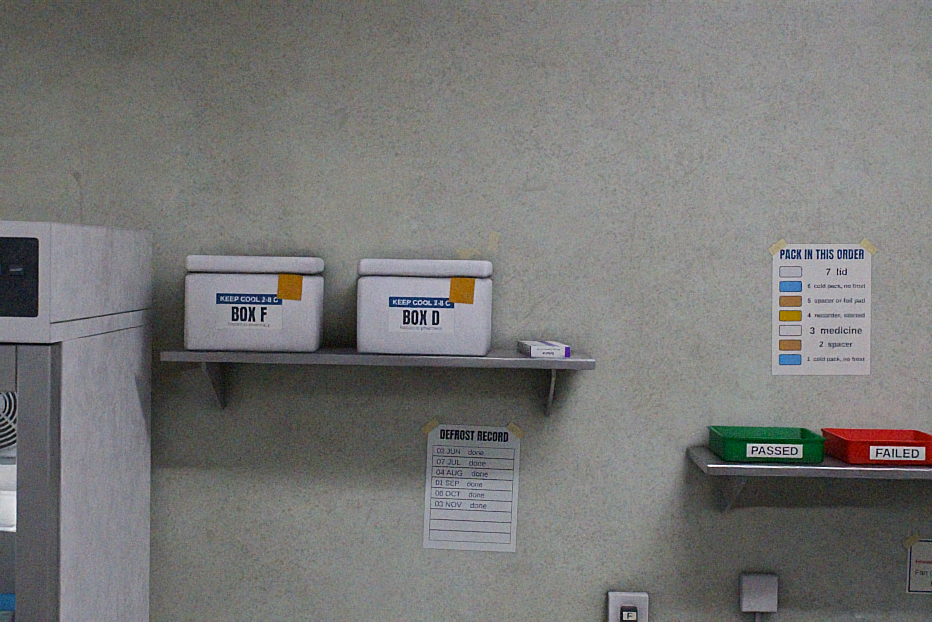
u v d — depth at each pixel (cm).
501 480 288.3
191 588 290.1
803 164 285.0
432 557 289.2
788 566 288.3
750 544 288.2
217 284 264.3
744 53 284.3
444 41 285.0
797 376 286.7
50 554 218.5
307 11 285.1
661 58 284.5
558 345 270.5
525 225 286.2
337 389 288.1
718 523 288.2
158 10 285.5
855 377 286.6
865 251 285.4
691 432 287.5
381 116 285.7
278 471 288.9
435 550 289.1
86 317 235.1
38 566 217.7
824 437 280.5
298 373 288.1
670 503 288.1
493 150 285.7
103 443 247.0
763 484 287.7
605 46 284.6
